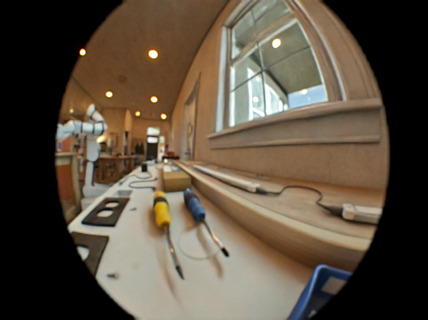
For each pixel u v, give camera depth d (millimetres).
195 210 150
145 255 70
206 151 1065
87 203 464
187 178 297
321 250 51
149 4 551
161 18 895
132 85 2527
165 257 77
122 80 2015
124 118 4028
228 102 894
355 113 144
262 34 523
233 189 218
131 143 5492
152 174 462
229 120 875
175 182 275
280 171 410
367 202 59
